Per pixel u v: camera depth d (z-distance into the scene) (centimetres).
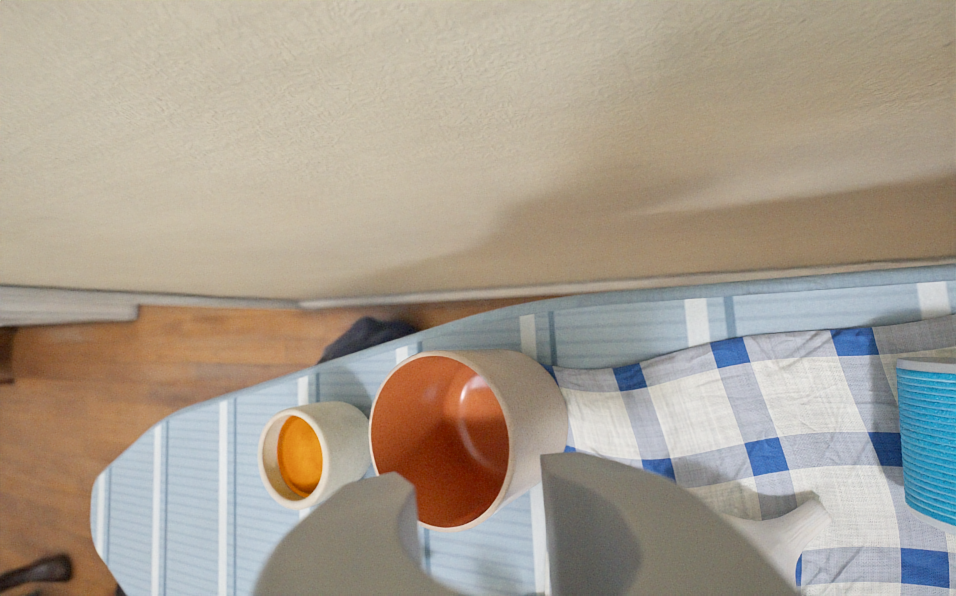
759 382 22.9
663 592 6.3
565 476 10.8
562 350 27.5
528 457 20.9
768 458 22.6
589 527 10.0
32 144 24.3
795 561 20.0
